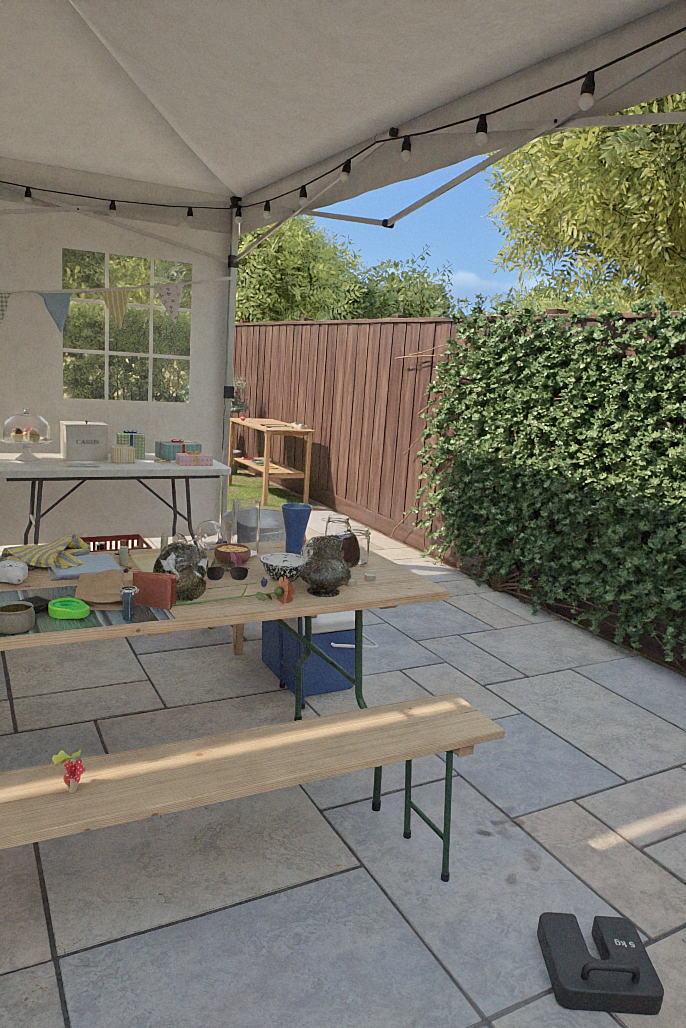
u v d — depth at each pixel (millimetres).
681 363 3507
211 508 5209
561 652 3823
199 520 5186
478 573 5096
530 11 2092
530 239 10515
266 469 6908
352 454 6659
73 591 1998
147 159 4211
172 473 4156
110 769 1676
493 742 2843
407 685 3297
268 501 7136
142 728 2756
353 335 6538
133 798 1575
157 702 2965
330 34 2509
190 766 1715
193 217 4696
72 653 3369
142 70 3371
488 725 2020
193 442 4599
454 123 2549
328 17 2416
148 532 5025
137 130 3920
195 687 3126
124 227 4470
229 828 2211
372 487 6344
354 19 2382
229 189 4658
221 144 3894
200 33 2806
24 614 1675
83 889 1914
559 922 1841
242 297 38921
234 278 4844
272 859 2088
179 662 3363
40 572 2141
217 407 5065
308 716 2944
